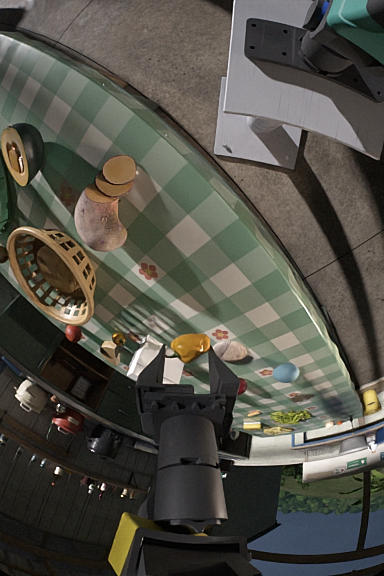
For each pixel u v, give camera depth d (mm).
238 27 110
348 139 171
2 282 1700
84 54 536
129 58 575
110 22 396
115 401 1586
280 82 153
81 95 212
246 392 681
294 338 449
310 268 1114
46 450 1205
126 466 1659
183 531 72
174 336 535
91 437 1425
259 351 504
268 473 3026
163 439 149
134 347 626
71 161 292
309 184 835
